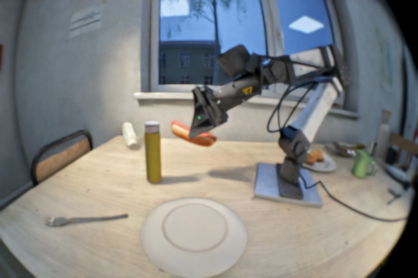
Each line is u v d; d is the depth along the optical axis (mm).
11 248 106
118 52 738
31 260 109
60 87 861
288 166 316
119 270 150
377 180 167
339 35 503
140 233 230
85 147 620
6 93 896
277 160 497
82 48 763
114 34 713
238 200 312
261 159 518
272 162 485
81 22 715
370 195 143
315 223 179
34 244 143
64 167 462
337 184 266
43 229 184
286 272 111
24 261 100
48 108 928
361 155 242
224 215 251
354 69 478
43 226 191
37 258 119
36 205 240
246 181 386
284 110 662
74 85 836
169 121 790
